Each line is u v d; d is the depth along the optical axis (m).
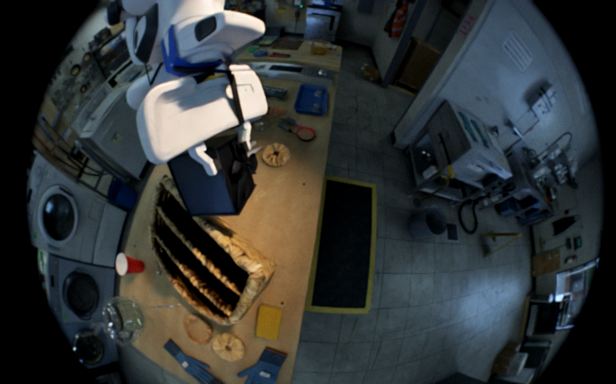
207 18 0.075
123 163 0.981
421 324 1.119
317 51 1.048
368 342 1.040
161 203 0.321
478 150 0.846
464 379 0.573
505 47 0.387
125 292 0.309
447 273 1.353
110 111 0.635
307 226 0.546
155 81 0.287
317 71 0.874
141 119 0.089
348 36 3.257
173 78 0.325
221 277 0.278
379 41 2.701
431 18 2.048
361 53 3.252
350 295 1.208
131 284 0.335
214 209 0.233
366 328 1.097
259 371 0.312
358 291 1.227
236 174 0.223
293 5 2.473
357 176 1.672
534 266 1.388
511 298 1.198
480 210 1.741
